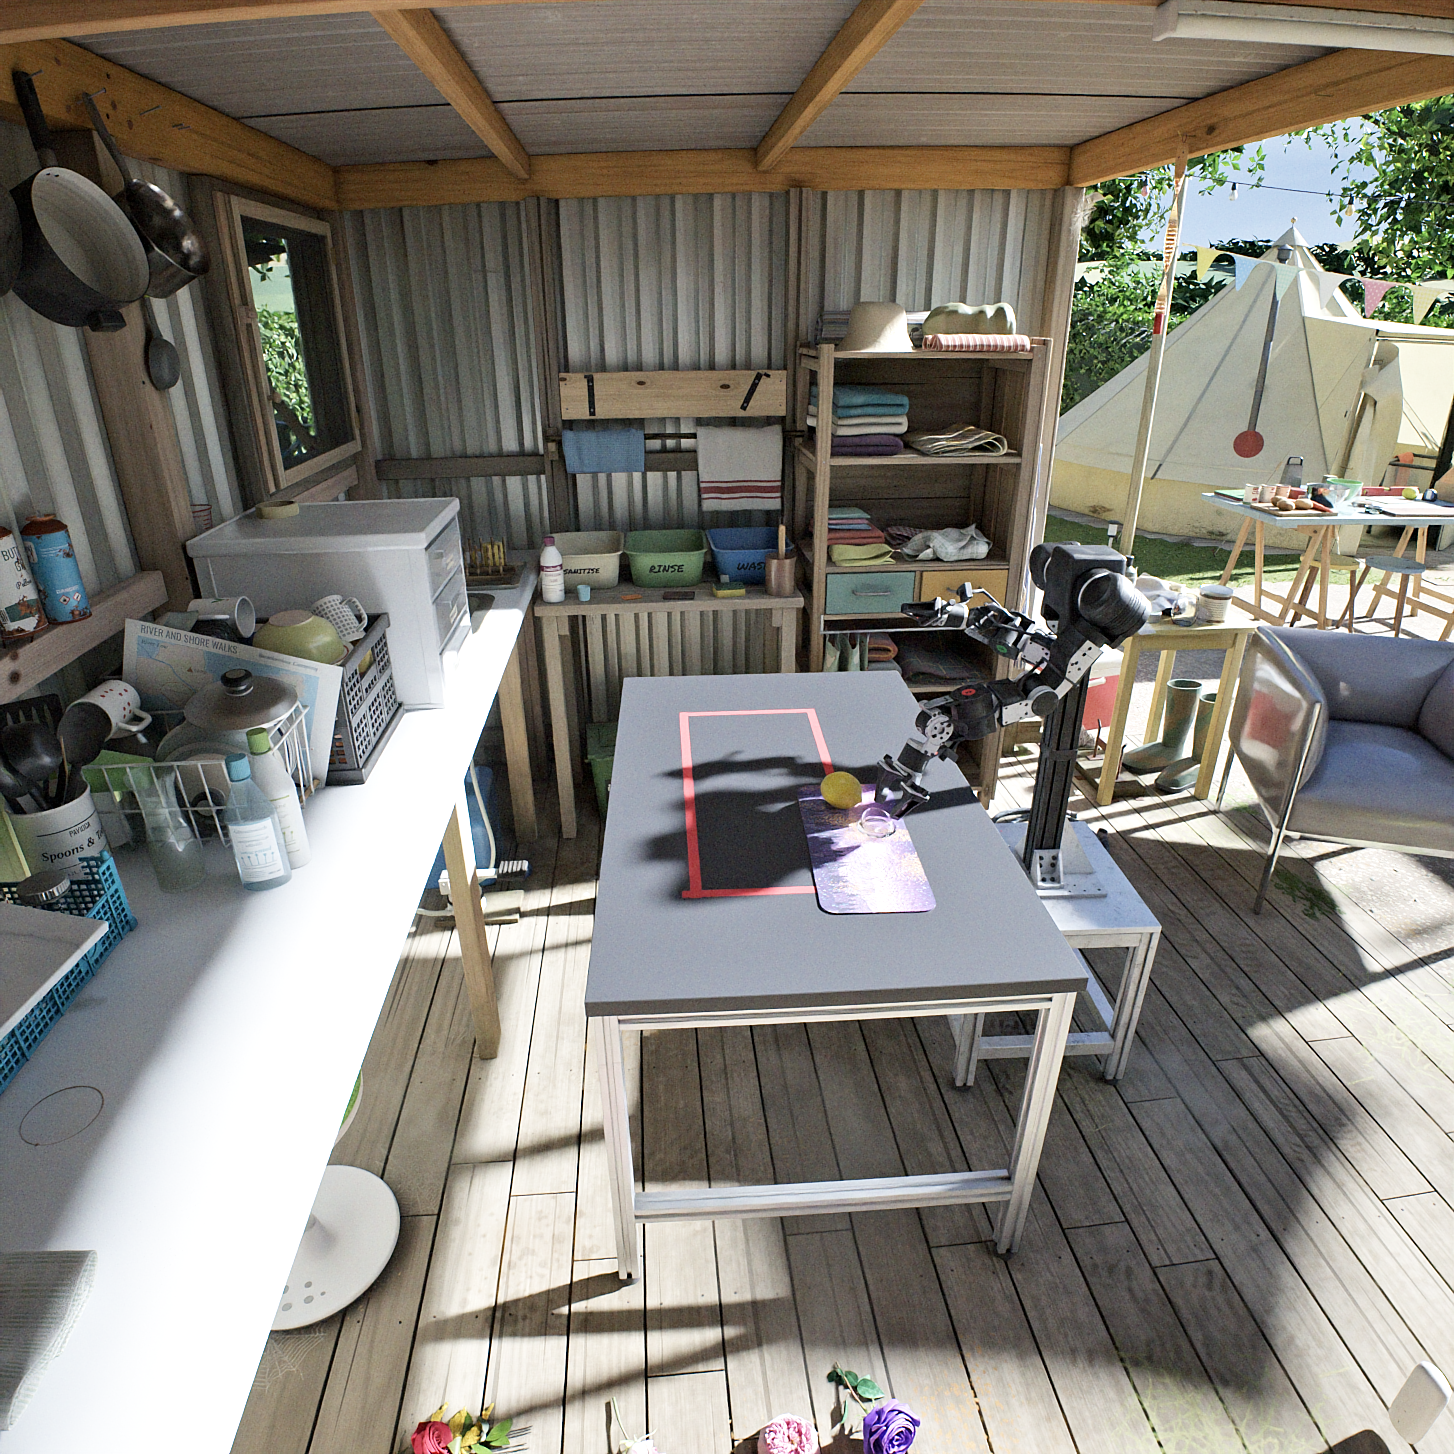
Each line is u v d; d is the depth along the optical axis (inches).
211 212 78.38
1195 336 311.23
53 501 60.06
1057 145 111.96
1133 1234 69.37
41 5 37.78
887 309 103.32
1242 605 197.90
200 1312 29.16
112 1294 29.57
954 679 122.91
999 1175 64.61
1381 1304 62.55
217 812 54.52
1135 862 117.53
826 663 115.70
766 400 120.68
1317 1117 78.77
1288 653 108.03
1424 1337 60.05
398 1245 68.68
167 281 59.04
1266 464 273.80
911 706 93.88
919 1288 65.48
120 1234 31.71
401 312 115.99
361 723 65.17
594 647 136.72
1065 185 114.04
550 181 108.82
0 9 37.62
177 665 58.81
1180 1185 72.91
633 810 74.59
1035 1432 56.01
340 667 60.16
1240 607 198.46
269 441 88.87
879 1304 64.40
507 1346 61.63
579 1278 66.39
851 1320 63.36
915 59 72.21
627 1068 85.89
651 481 127.26
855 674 102.23
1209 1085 82.70
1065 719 75.37
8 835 54.44
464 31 61.16
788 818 73.28
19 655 52.47
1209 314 311.52
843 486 126.10
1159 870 115.70
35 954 40.57
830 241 116.38
